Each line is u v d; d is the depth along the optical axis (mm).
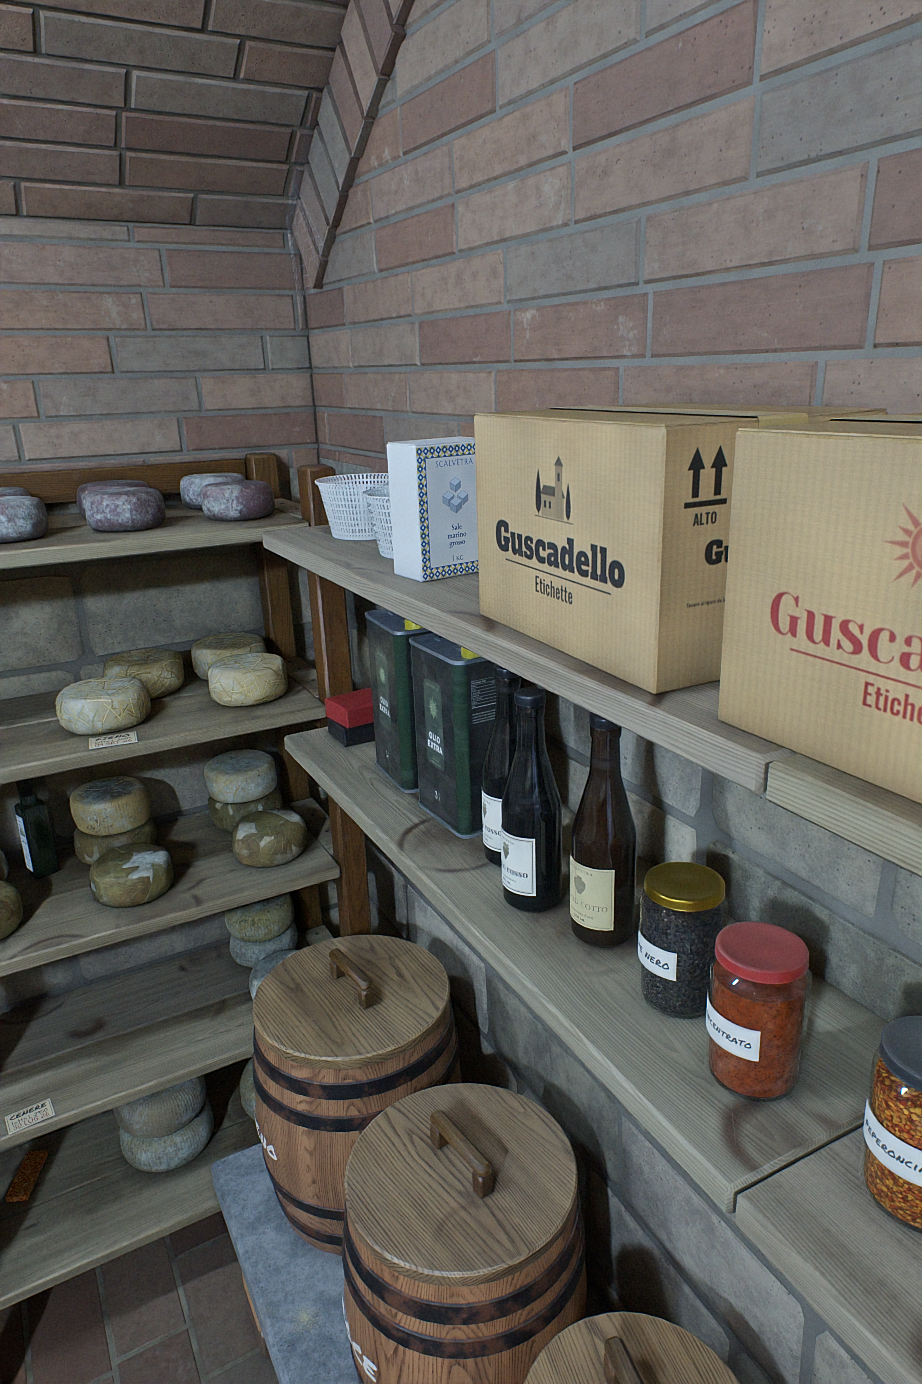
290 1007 1599
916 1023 704
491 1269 1167
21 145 1522
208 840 1971
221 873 1839
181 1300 2005
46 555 1440
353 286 1678
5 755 1550
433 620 1010
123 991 2050
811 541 567
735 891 1063
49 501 1757
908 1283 654
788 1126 785
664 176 959
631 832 988
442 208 1357
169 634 1952
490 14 1174
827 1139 776
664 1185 1317
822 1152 759
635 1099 825
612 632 760
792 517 576
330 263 1750
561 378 1176
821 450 549
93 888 1732
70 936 1651
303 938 2215
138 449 1825
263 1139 1624
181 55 1461
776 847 993
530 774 1043
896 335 764
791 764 596
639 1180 1376
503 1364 1206
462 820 1263
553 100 1092
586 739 1276
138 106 1519
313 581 1678
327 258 1756
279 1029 1547
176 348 1808
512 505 873
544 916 1087
